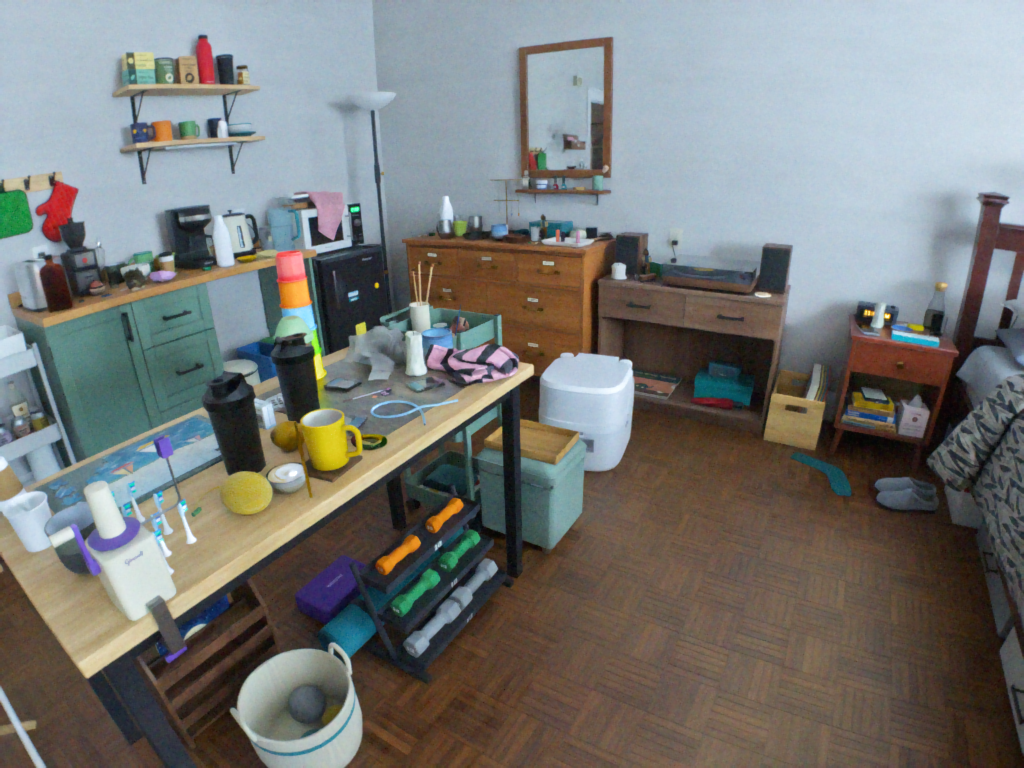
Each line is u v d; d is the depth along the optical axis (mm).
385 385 1405
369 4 3236
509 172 3221
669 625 1564
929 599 1546
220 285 2833
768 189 2527
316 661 1285
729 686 1347
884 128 2155
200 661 1173
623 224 2981
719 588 1694
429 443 1169
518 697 1356
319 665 1291
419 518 2102
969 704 1177
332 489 964
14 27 1673
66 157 1997
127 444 1130
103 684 1084
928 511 1955
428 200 3599
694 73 2496
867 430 2287
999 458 1467
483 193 3366
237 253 2580
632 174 2852
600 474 2365
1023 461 1322
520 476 1655
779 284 2441
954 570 1650
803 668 1374
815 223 2469
